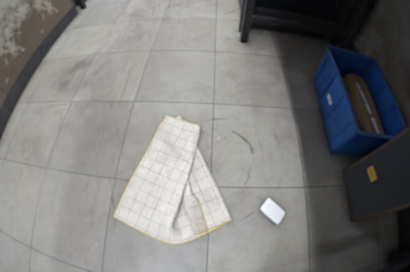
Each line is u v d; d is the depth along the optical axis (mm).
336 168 655
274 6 910
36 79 880
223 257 523
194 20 1089
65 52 980
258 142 707
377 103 678
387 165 421
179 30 1035
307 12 906
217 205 595
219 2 1218
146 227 559
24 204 559
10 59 697
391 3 524
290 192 618
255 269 503
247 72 875
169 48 954
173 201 589
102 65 903
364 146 590
